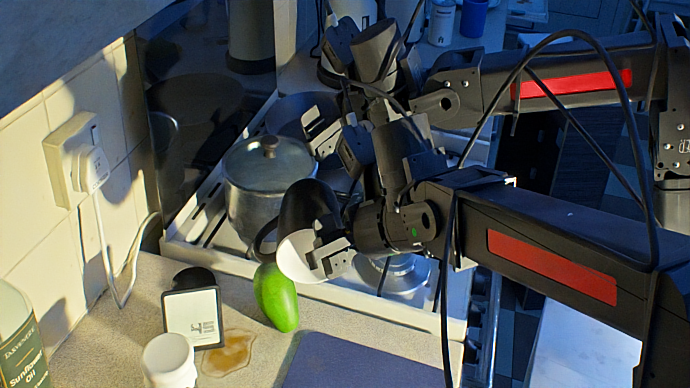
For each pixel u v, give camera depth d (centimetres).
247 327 91.7
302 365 86.1
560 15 446.1
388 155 58.9
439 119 67.3
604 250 34.2
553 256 41.2
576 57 60.7
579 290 39.6
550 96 58.7
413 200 55.7
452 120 67.5
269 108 134.7
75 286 88.7
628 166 316.2
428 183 52.8
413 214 54.9
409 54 68.1
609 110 192.9
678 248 35.1
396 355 88.3
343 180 130.5
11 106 31.3
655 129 61.5
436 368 86.8
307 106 142.3
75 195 81.3
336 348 88.8
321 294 99.6
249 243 112.5
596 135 196.9
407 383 84.5
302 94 141.6
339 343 89.5
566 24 447.3
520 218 40.1
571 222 41.0
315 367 85.9
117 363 85.4
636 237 37.3
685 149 59.0
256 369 85.7
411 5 171.9
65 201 80.5
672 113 58.0
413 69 68.4
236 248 111.7
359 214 66.3
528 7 259.7
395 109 70.1
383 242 62.8
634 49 58.5
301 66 164.8
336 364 86.5
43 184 78.6
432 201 52.8
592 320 92.8
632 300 35.8
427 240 53.5
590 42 40.2
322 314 94.5
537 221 38.6
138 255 103.0
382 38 66.7
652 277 31.8
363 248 66.2
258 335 90.6
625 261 33.0
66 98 80.3
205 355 87.2
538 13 250.4
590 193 208.0
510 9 253.0
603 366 86.0
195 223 110.8
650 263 32.1
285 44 161.5
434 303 100.8
